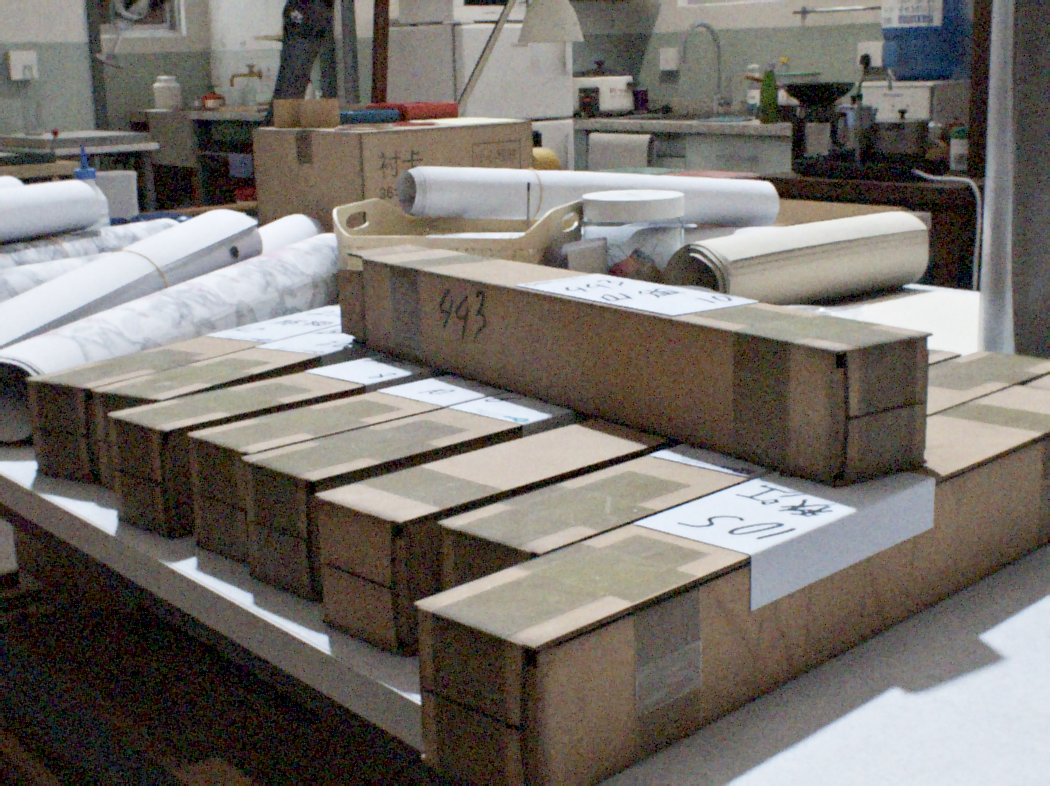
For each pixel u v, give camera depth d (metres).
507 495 0.799
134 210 2.687
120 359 1.181
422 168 1.825
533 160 2.596
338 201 2.292
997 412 0.935
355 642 0.787
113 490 1.083
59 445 1.110
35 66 4.633
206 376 1.108
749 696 0.698
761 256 1.663
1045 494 0.897
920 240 1.854
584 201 1.728
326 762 1.405
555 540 0.711
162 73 8.937
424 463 0.883
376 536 0.760
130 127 8.862
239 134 7.770
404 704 0.722
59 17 4.691
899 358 0.789
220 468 0.912
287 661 0.812
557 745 0.603
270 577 0.873
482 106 5.118
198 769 1.399
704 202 1.974
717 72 5.712
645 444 0.880
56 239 1.991
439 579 0.772
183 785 1.090
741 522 0.727
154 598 1.013
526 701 0.596
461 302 1.057
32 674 1.298
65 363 1.230
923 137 3.852
